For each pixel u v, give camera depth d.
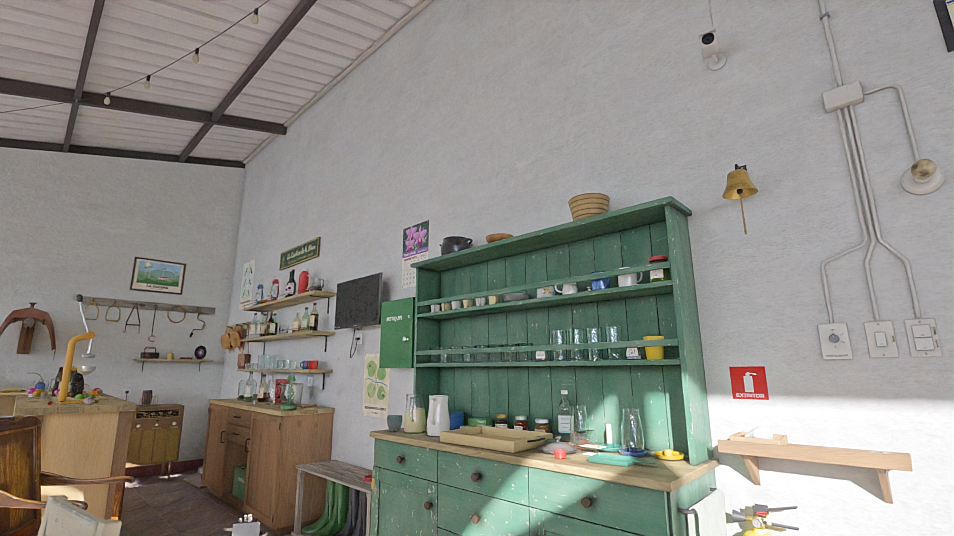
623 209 1.848
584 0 2.459
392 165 3.590
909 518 1.284
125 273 5.124
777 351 1.588
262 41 3.753
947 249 1.317
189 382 5.423
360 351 3.501
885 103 1.473
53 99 3.843
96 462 2.620
